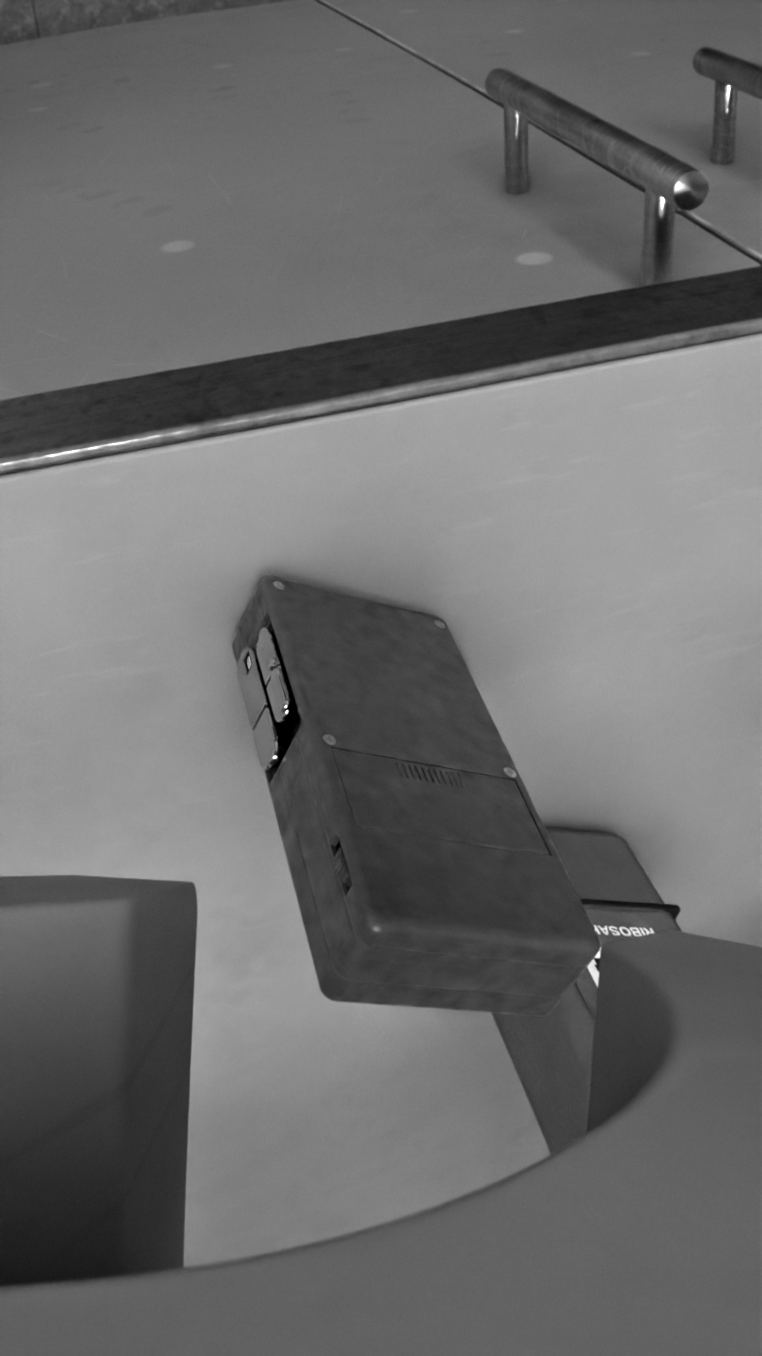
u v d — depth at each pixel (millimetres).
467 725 284
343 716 264
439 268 426
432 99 630
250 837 353
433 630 313
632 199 473
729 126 494
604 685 357
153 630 304
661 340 296
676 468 318
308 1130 446
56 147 611
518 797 270
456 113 602
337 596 305
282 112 631
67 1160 79
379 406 286
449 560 316
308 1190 469
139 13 1005
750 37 728
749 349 303
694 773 390
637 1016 65
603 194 480
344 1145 458
